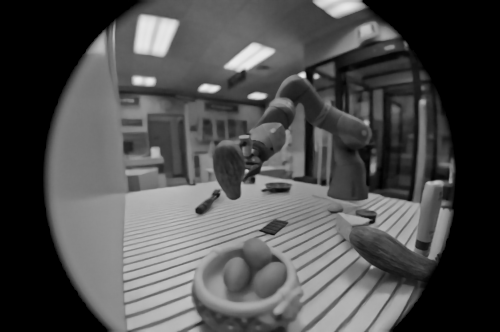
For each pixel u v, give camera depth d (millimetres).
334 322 285
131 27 2159
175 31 2445
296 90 881
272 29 2550
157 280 406
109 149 555
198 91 5522
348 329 266
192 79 4501
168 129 6658
